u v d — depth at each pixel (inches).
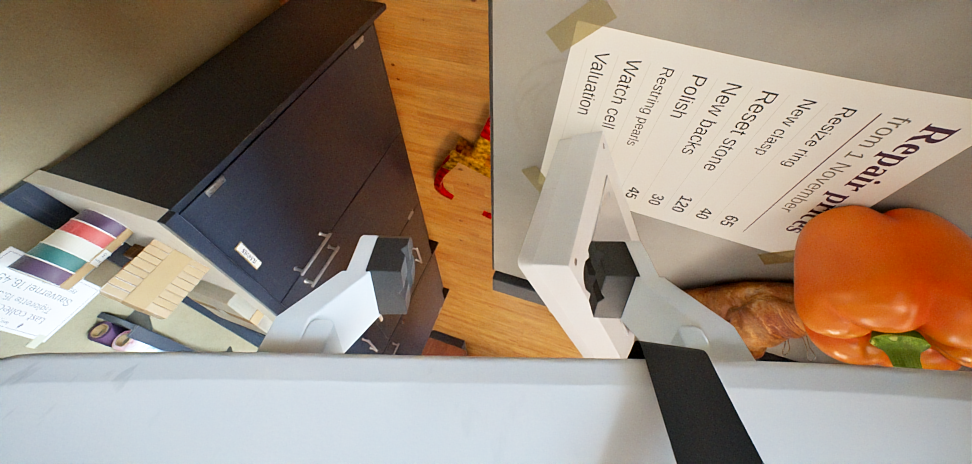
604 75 9.45
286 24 45.68
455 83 54.61
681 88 9.05
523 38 9.43
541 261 8.66
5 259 31.84
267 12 47.60
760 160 9.81
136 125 35.25
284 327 3.37
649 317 4.05
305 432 2.39
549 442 2.38
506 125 11.84
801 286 9.36
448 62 52.20
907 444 2.46
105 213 31.82
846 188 9.65
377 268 4.07
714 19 7.74
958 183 8.76
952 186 8.85
